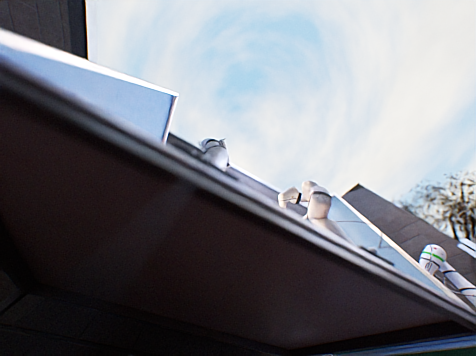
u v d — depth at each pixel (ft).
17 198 1.087
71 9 5.045
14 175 0.963
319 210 2.039
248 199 0.892
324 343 2.545
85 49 5.947
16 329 2.000
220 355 2.823
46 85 0.659
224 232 1.111
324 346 2.521
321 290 1.494
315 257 1.193
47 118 0.616
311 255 1.183
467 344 2.366
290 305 1.765
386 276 1.099
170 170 0.710
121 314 2.180
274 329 2.336
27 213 1.178
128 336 2.434
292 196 3.066
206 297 1.838
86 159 0.849
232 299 1.806
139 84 1.983
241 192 0.890
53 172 0.922
